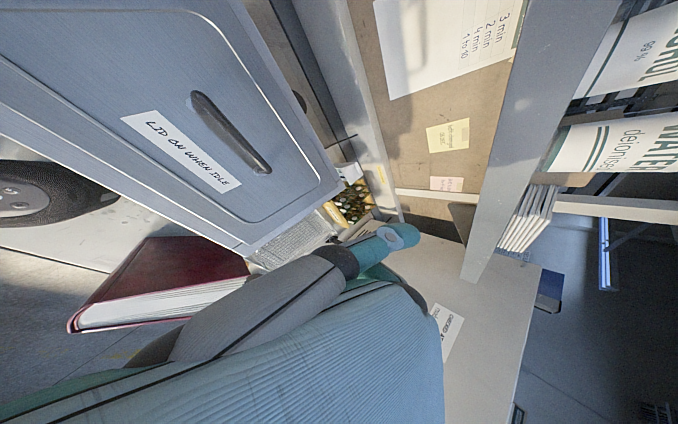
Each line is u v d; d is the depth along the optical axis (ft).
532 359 7.448
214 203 0.570
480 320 1.134
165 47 0.407
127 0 0.356
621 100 6.032
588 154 0.546
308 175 0.790
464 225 1.458
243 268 0.872
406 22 0.948
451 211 1.659
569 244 10.831
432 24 0.895
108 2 0.343
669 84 7.757
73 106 0.350
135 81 0.393
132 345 3.388
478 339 1.060
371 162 1.930
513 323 1.067
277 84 0.608
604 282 7.838
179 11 0.404
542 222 0.768
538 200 0.817
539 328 8.166
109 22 0.350
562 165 0.607
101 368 3.181
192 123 0.478
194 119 0.478
